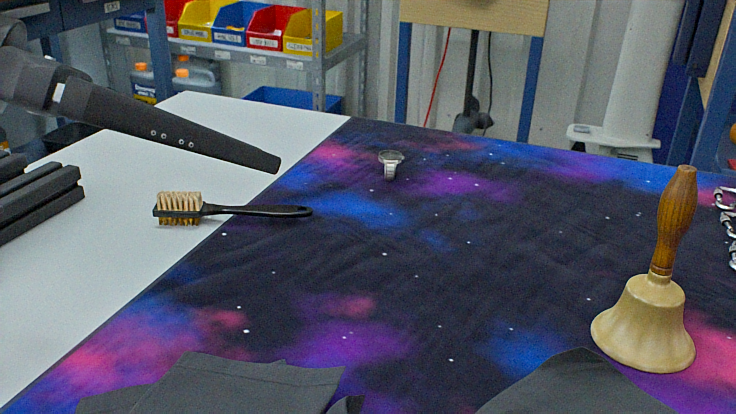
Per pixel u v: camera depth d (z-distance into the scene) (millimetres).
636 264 670
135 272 631
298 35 2622
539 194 805
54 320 564
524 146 941
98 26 3015
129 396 482
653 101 1643
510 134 2818
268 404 472
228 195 780
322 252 672
